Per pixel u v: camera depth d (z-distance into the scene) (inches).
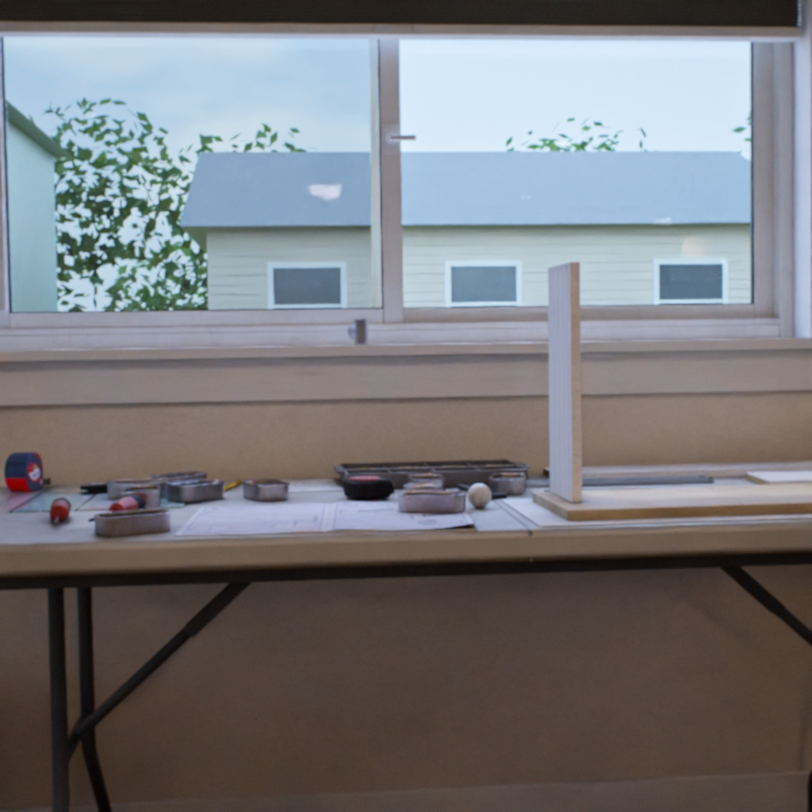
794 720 103.04
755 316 106.15
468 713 100.56
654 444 100.93
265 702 99.06
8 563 66.22
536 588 100.60
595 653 101.28
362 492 82.44
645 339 104.03
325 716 99.54
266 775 99.33
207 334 100.78
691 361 100.25
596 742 101.62
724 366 100.51
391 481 88.97
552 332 78.26
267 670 98.96
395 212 101.92
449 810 100.22
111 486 84.54
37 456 90.66
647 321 103.96
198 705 98.60
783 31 101.19
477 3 99.08
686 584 101.70
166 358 95.41
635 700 101.75
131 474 97.32
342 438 98.66
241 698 98.87
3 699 97.22
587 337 103.57
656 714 101.97
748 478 90.34
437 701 100.29
